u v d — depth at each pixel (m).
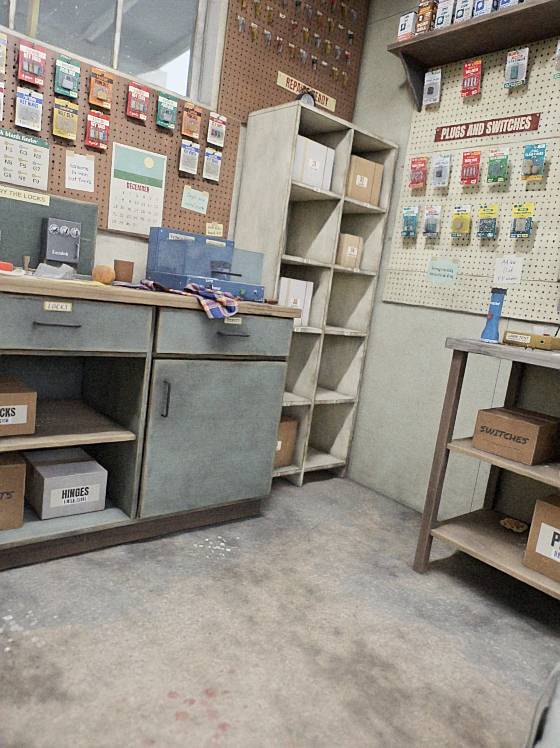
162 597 1.679
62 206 2.049
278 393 2.234
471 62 2.336
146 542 2.004
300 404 2.658
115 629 1.501
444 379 2.552
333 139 2.586
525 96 2.241
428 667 1.521
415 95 2.578
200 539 2.083
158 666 1.383
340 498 2.702
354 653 1.538
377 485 2.858
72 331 1.637
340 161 2.552
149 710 1.241
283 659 1.473
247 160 2.548
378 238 2.806
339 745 1.216
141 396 1.865
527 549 1.818
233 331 2.021
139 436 1.884
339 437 3.019
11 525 1.746
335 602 1.780
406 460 2.717
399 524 2.481
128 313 1.740
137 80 2.203
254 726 1.236
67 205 2.060
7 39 1.873
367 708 1.337
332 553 2.115
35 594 1.608
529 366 2.248
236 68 2.455
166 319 1.832
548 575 1.765
